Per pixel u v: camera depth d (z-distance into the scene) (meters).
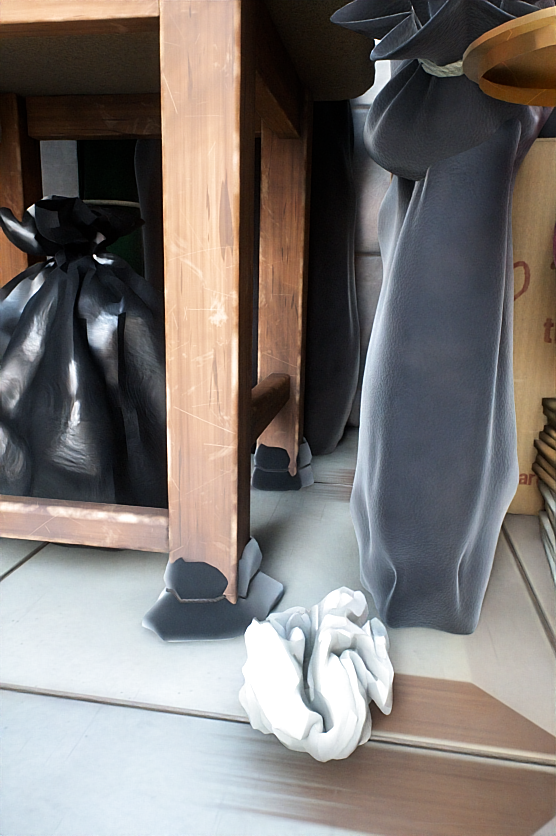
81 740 0.320
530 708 0.352
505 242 0.351
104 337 0.503
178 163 0.359
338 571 0.508
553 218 0.571
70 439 0.480
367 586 0.468
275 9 0.435
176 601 0.413
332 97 0.651
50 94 0.661
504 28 0.216
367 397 0.415
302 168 0.618
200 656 0.392
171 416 0.393
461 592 0.418
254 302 0.760
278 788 0.293
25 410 0.504
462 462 0.382
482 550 0.416
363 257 0.930
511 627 0.432
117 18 0.353
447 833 0.271
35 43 0.511
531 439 0.617
